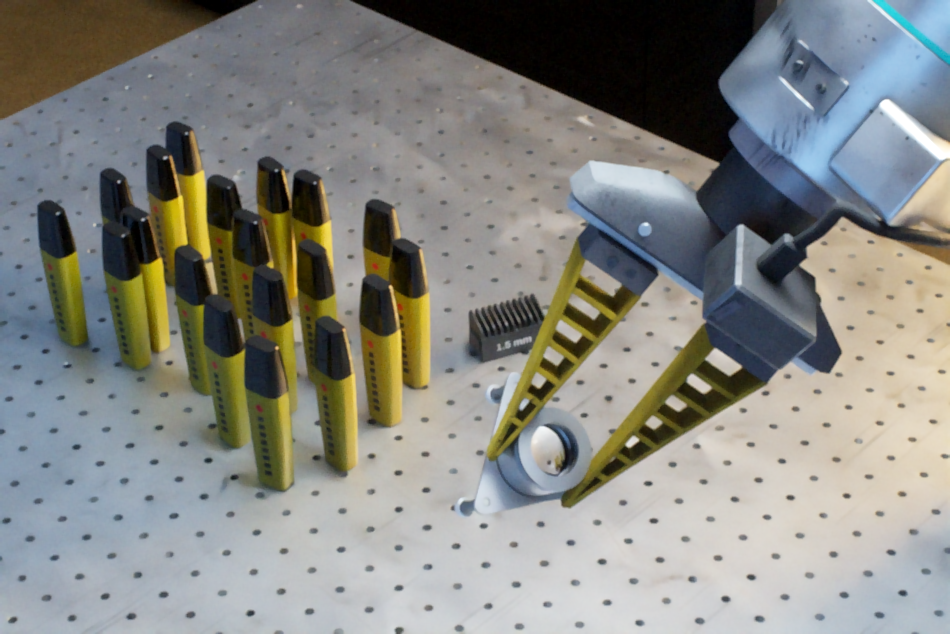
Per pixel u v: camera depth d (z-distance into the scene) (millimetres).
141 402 1343
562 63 2985
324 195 1365
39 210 1338
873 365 1360
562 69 2991
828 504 1246
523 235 1498
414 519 1242
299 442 1305
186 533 1236
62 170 1587
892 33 766
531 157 1588
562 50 2972
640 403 887
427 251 1483
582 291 847
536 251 1482
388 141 1613
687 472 1273
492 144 1606
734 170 825
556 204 1532
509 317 1365
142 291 1337
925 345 1377
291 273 1421
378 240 1336
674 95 2982
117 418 1329
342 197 1546
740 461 1281
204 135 1626
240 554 1219
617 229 829
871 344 1379
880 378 1348
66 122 1648
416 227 1510
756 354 785
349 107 1658
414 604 1181
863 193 768
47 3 3715
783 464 1278
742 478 1267
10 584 1201
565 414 895
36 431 1320
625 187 823
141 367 1370
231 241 1339
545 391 874
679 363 875
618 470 889
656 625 1163
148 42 3581
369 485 1269
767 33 807
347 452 1269
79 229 1517
